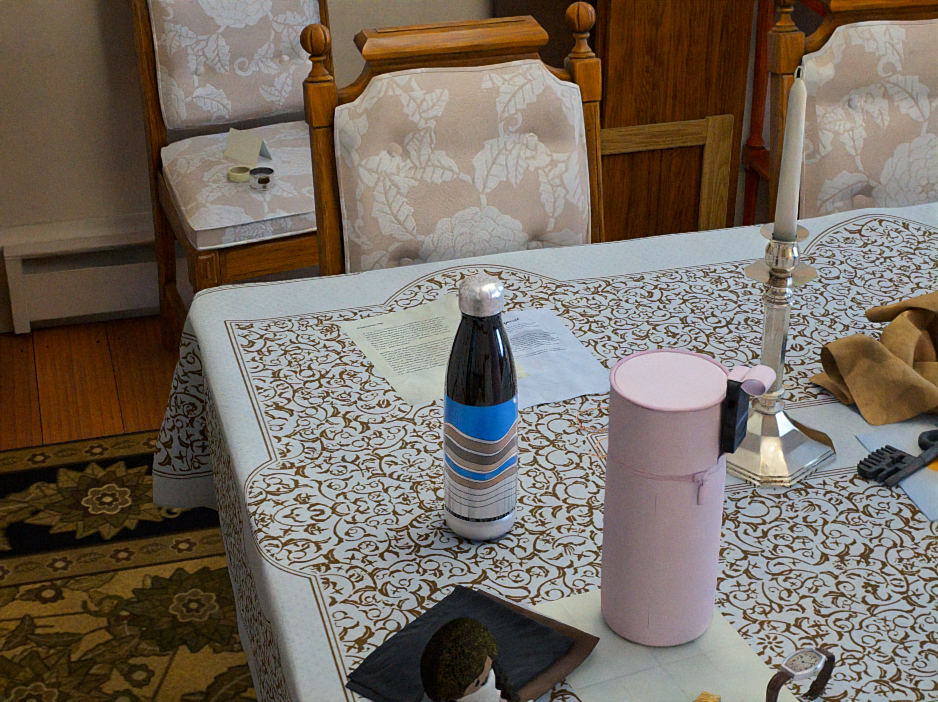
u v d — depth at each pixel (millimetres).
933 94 2369
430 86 2175
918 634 1543
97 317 3695
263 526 1687
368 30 2189
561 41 3612
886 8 2356
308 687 1478
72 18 3406
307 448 1816
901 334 1919
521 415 1874
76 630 2760
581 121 2249
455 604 1554
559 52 3622
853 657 1515
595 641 1499
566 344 2013
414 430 1847
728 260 2211
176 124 3294
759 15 3720
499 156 2213
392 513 1710
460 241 2216
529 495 1738
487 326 1566
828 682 1485
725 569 1628
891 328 1931
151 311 3721
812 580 1613
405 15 3580
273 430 1844
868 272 2180
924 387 1842
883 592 1597
